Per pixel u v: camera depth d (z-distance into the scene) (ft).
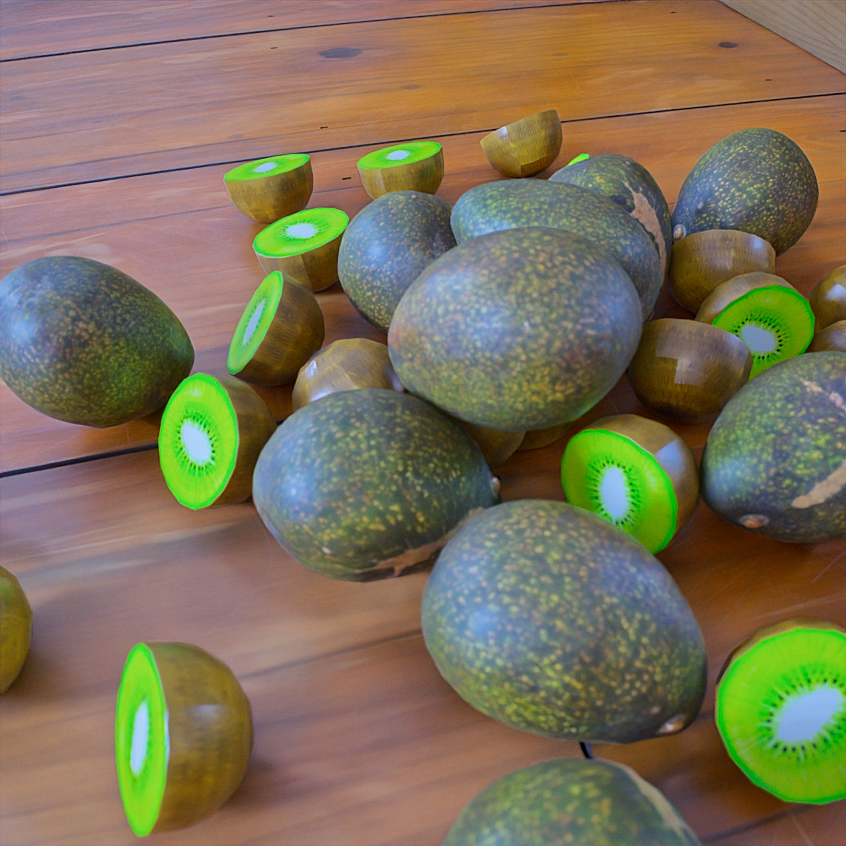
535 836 0.586
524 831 0.593
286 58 2.450
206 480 1.092
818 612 1.030
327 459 0.890
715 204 1.449
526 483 1.193
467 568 0.815
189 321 1.480
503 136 1.755
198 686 0.779
